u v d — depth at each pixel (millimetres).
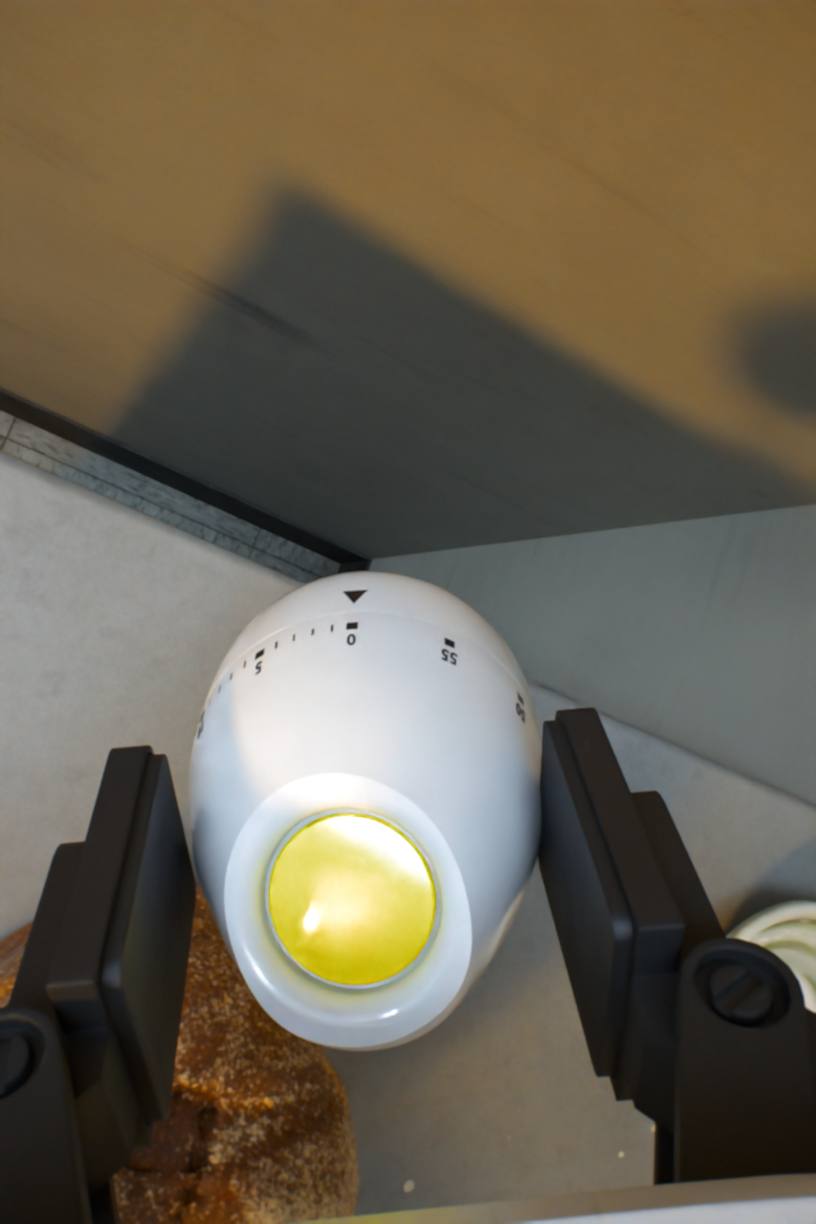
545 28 282
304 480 893
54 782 236
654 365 450
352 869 124
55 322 708
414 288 461
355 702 129
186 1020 165
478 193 370
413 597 153
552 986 293
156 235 507
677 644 591
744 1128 85
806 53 258
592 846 112
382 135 357
